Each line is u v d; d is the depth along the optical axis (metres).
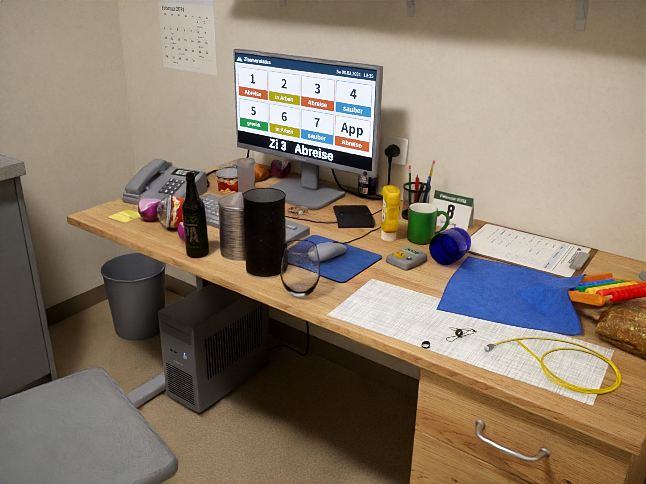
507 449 1.188
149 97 2.666
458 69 1.823
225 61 2.347
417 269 1.620
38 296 2.058
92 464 1.369
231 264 1.630
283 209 1.518
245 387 2.362
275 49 2.191
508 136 1.799
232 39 2.292
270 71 1.990
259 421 2.193
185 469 1.984
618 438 1.071
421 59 1.881
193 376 2.150
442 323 1.383
